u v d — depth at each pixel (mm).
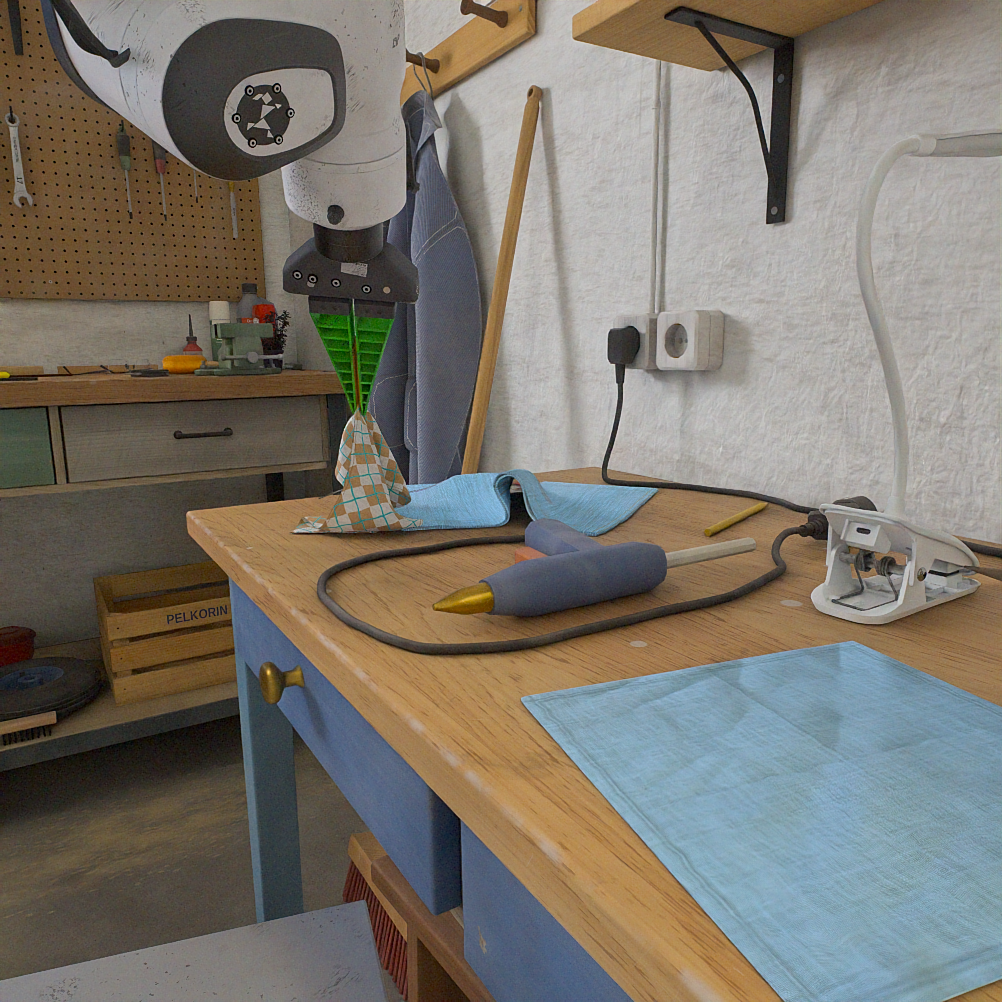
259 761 820
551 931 306
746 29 730
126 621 1636
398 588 544
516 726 343
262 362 1528
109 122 1908
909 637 440
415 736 346
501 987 349
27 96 1816
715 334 875
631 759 311
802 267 787
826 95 744
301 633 488
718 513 775
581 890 244
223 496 2211
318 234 580
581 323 1105
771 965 207
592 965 283
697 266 907
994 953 210
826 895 233
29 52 1805
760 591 527
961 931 218
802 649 421
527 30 1107
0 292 1848
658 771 301
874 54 700
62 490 1476
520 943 329
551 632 456
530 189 1175
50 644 2042
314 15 438
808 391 797
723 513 774
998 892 233
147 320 2042
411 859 428
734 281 863
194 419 1561
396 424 1423
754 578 556
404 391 1425
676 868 246
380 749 451
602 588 494
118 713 1623
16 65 1797
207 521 771
